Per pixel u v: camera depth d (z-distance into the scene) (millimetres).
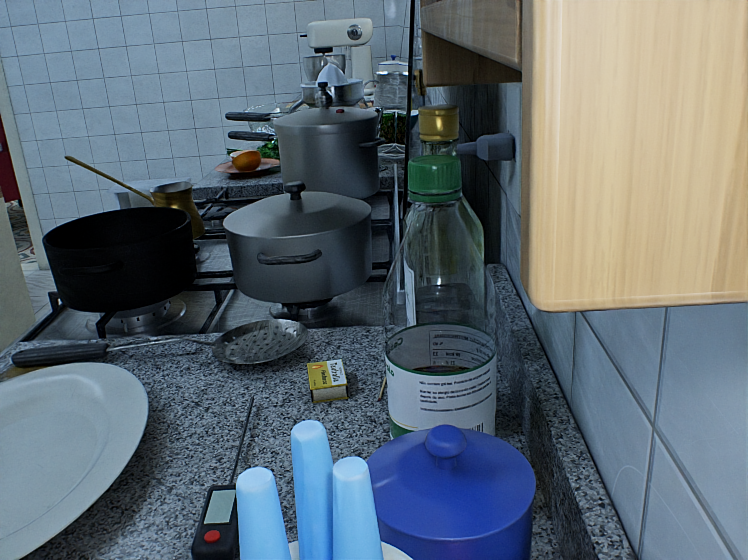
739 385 236
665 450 310
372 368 706
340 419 620
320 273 852
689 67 106
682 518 292
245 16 3389
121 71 3499
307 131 1259
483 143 630
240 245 858
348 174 1299
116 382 667
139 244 854
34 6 3386
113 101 3557
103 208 3777
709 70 106
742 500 236
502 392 645
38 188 3741
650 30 104
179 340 751
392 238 1180
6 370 753
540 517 482
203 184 1593
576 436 455
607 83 107
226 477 550
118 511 517
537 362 553
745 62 105
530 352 570
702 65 106
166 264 889
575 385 477
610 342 389
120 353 776
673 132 110
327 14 3378
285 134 1287
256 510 186
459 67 513
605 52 105
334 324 906
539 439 506
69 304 887
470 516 337
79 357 751
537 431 513
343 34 3043
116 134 3622
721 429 251
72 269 814
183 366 737
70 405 654
